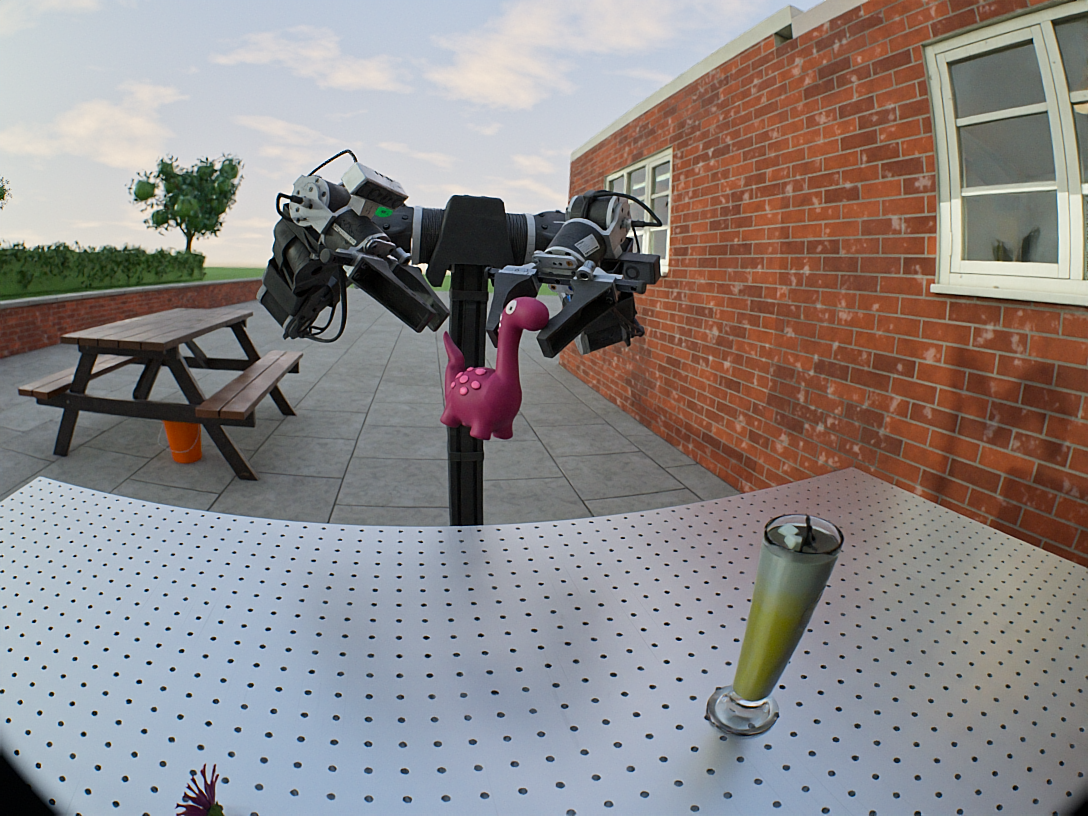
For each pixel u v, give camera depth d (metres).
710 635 0.365
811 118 1.931
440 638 0.350
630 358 3.904
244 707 0.211
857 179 1.689
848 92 1.684
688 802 0.180
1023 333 0.978
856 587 0.407
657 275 0.572
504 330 0.427
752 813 0.161
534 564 0.493
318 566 0.424
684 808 0.175
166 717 0.163
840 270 1.803
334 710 0.237
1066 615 0.229
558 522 0.599
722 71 2.625
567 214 0.597
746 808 0.167
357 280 0.424
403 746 0.223
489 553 0.509
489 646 0.347
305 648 0.296
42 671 0.123
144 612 0.257
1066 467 0.766
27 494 0.318
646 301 3.659
